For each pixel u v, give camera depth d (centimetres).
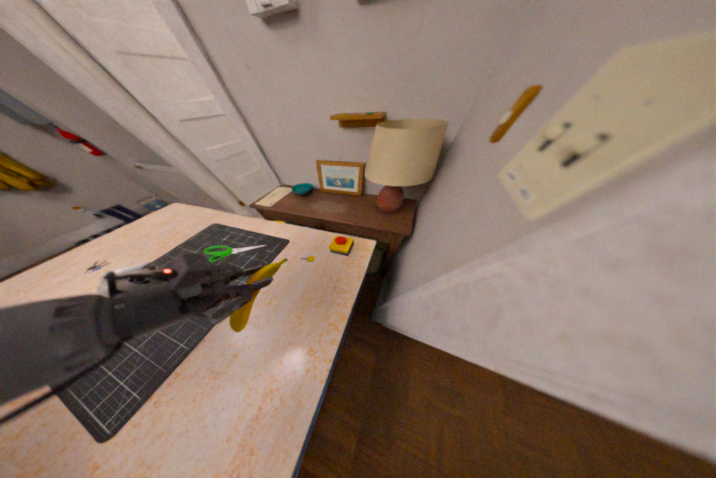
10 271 146.5
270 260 51.6
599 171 8.9
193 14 44.1
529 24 24.8
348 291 42.2
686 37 7.4
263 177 186.0
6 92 108.5
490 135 25.2
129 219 185.6
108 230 187.2
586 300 6.9
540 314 8.5
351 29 37.7
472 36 33.4
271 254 53.5
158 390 29.9
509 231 14.6
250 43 45.7
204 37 47.8
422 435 64.4
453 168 39.4
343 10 35.7
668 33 8.4
